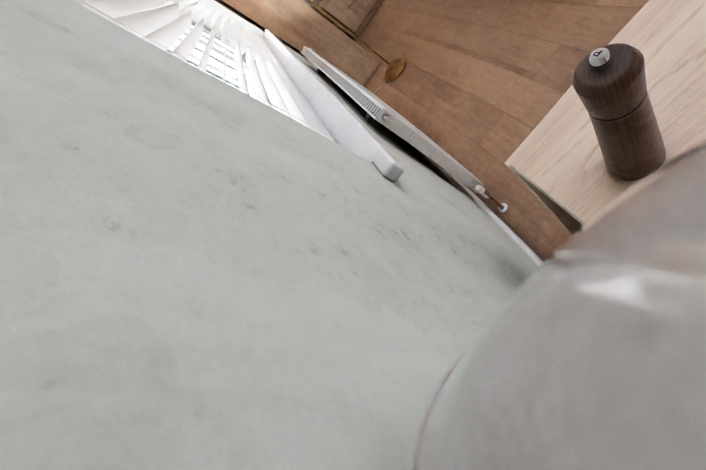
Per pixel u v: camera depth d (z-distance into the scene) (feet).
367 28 8.844
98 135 0.465
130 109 0.589
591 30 3.645
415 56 6.534
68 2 0.827
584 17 3.765
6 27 0.532
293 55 3.557
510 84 4.439
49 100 0.450
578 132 1.202
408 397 0.455
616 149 0.877
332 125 2.141
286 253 0.559
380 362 0.483
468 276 1.159
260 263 0.493
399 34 7.336
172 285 0.355
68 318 0.250
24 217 0.290
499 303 1.146
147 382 0.255
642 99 0.719
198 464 0.230
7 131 0.356
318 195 0.862
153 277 0.345
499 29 4.894
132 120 0.564
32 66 0.489
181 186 0.511
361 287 0.627
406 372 0.501
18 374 0.203
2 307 0.225
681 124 0.936
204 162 0.620
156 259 0.367
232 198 0.585
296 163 0.952
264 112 1.182
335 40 6.918
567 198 1.173
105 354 0.249
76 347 0.238
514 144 4.133
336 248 0.690
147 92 0.697
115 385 0.236
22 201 0.301
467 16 5.614
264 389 0.327
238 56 2.771
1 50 0.471
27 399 0.196
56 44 0.598
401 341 0.564
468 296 0.984
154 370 0.267
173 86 0.827
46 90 0.464
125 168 0.451
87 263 0.300
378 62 7.569
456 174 3.538
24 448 0.180
